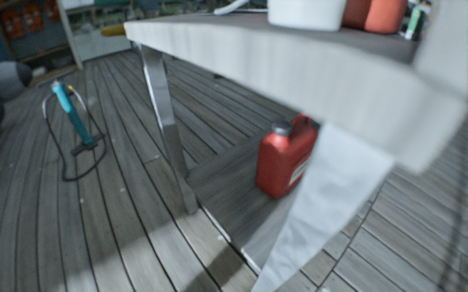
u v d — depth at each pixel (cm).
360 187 10.7
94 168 105.7
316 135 57.4
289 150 49.9
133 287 59.4
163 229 78.8
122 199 89.6
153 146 124.0
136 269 63.8
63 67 292.4
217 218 56.8
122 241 72.3
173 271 64.9
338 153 11.1
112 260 65.2
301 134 55.1
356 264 65.5
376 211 85.1
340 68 7.6
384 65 6.2
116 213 82.9
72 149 119.4
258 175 62.3
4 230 63.7
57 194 88.3
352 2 21.1
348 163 10.8
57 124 147.6
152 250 70.7
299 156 52.1
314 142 56.9
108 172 103.7
